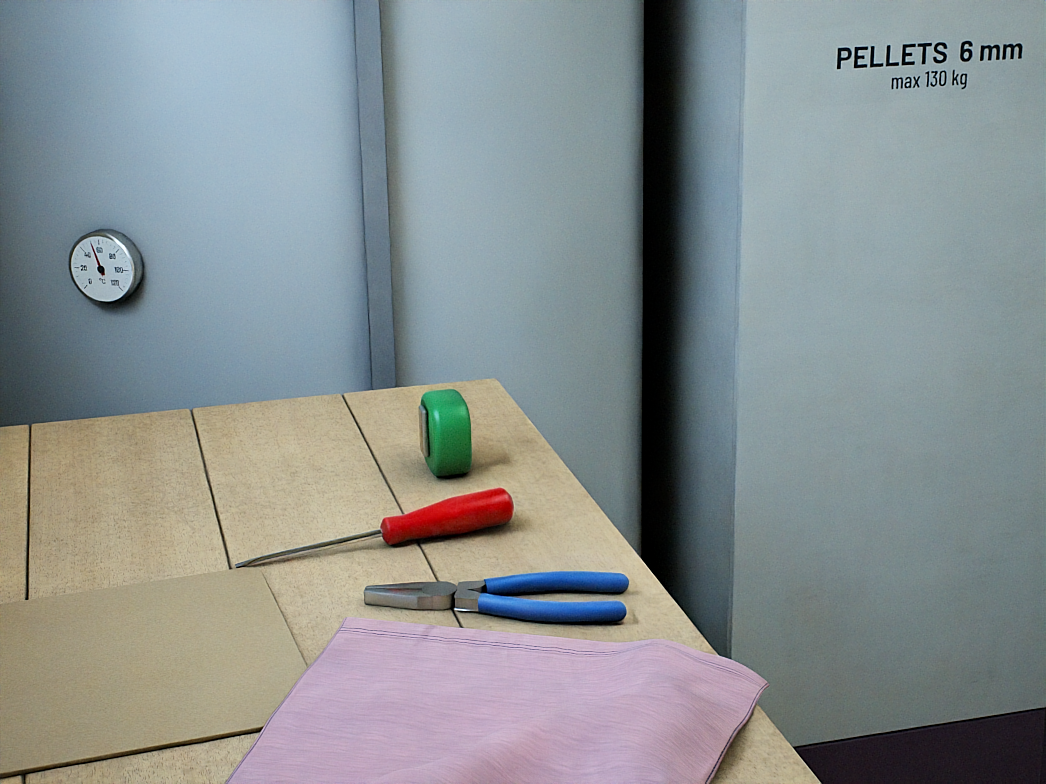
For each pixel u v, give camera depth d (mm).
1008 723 2194
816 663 2091
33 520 1340
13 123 1676
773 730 1019
